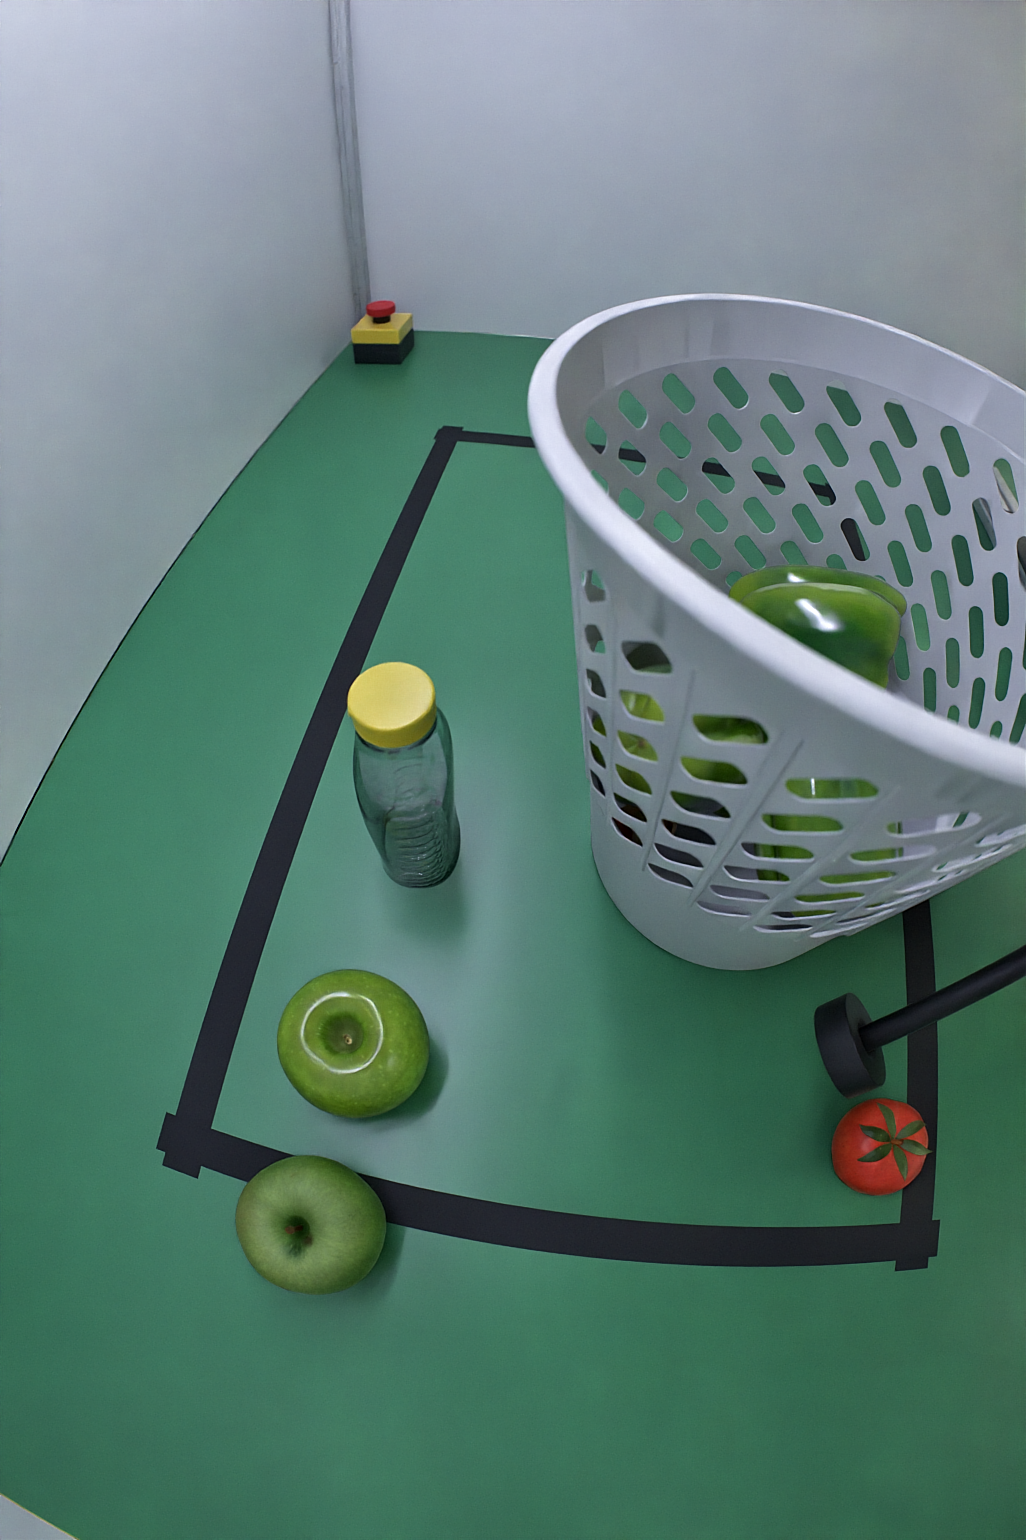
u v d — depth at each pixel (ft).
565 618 1.849
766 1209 1.023
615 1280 0.961
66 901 1.351
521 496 2.172
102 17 0.815
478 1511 0.680
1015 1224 0.928
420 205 2.482
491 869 1.432
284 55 1.565
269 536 2.060
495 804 1.521
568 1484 0.716
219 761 1.576
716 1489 0.687
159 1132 1.086
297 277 2.281
